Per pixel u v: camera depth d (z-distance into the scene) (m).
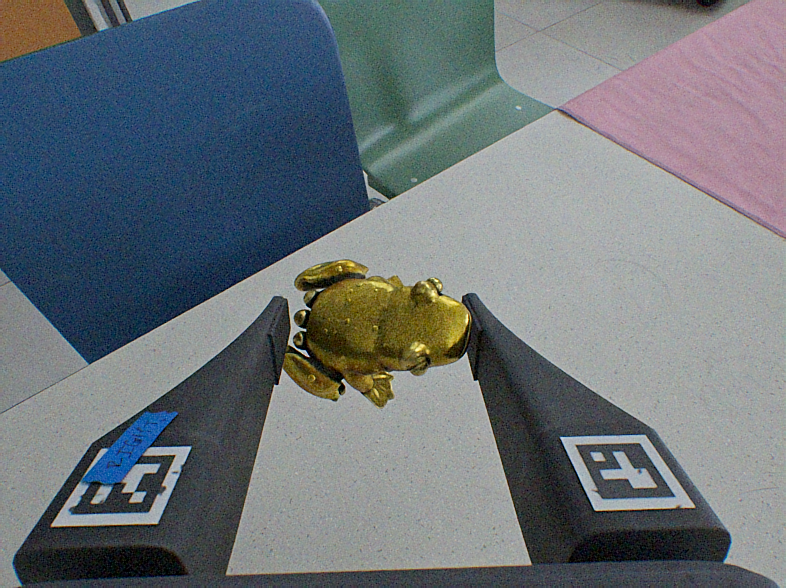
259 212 0.583
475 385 0.293
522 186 0.395
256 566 0.239
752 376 0.292
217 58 0.469
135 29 0.419
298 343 0.155
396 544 0.243
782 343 0.304
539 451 0.087
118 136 0.455
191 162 0.508
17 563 0.069
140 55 0.431
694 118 0.442
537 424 0.092
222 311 0.330
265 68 0.500
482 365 0.130
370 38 0.771
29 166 0.426
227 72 0.481
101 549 0.068
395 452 0.270
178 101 0.469
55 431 0.282
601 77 1.837
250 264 0.612
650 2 2.189
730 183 0.390
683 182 0.393
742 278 0.335
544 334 0.313
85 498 0.075
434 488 0.258
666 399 0.284
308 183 0.601
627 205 0.379
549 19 2.118
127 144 0.463
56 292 0.493
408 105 0.887
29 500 0.260
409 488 0.259
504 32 2.059
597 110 0.450
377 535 0.246
